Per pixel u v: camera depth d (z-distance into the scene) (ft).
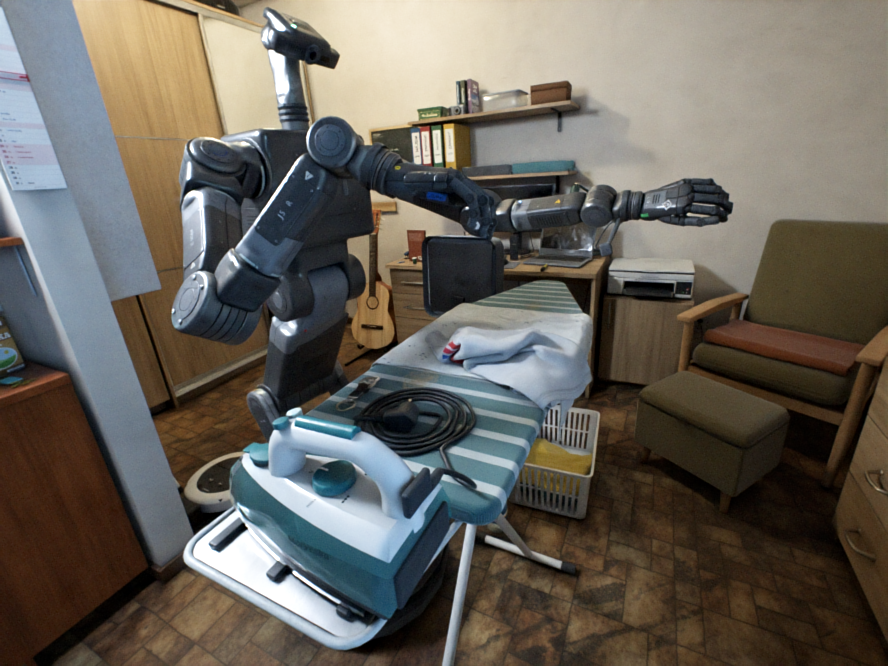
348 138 1.773
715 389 5.396
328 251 3.349
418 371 2.565
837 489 5.255
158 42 7.430
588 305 9.200
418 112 8.737
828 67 6.332
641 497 5.321
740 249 7.603
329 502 1.246
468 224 1.793
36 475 3.574
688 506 5.137
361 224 3.392
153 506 4.389
